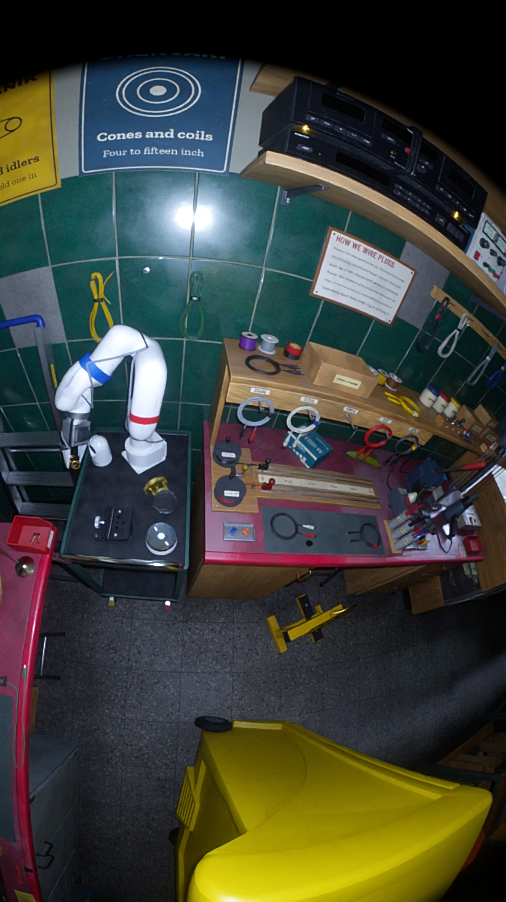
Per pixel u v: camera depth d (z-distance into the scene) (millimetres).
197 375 853
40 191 267
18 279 502
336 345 662
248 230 398
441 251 175
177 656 1384
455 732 931
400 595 1550
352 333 607
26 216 326
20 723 555
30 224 352
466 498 745
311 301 551
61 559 674
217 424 866
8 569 774
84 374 593
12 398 928
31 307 597
